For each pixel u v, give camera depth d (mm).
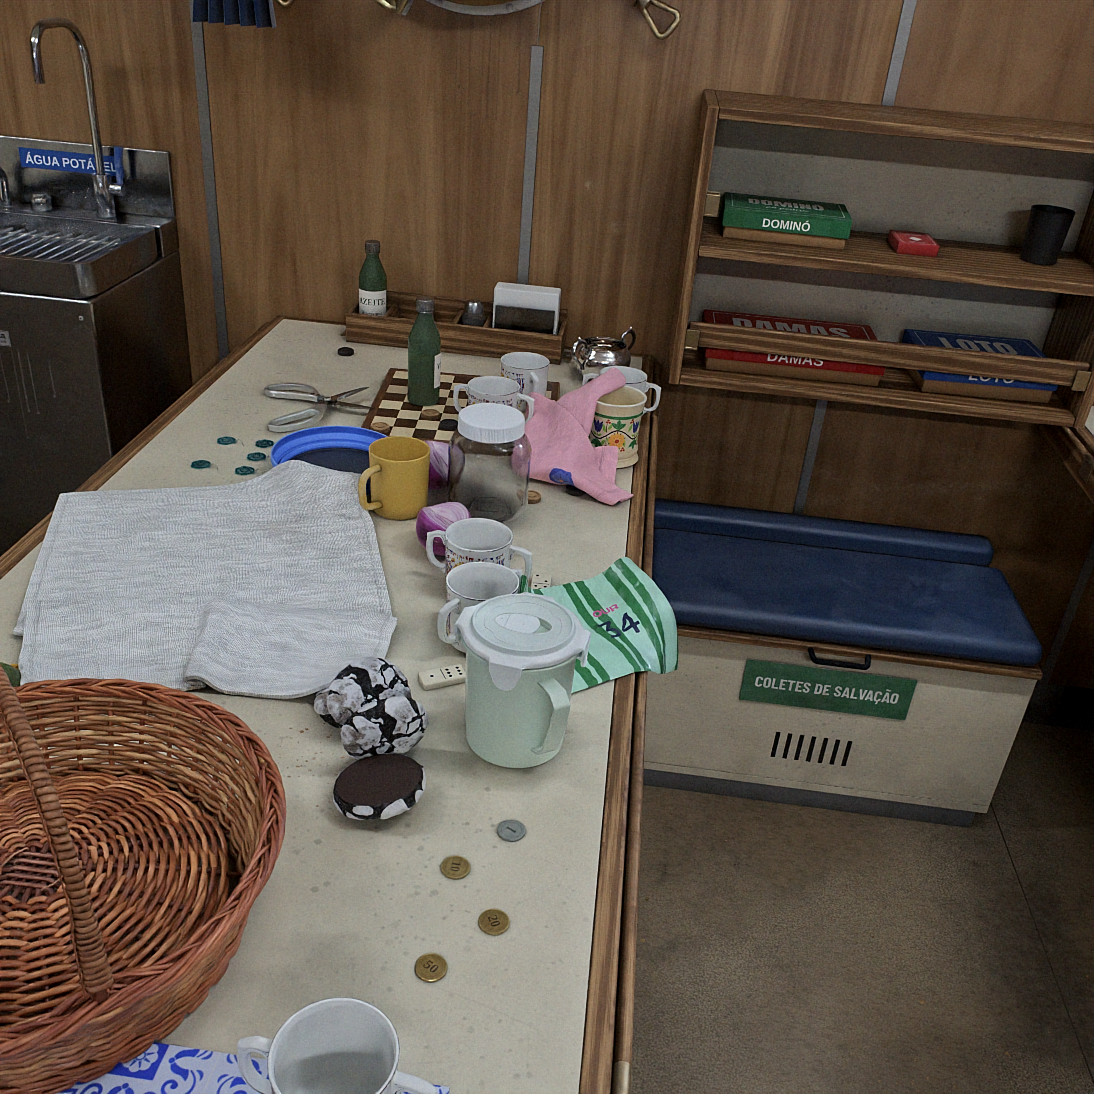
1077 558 2145
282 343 1934
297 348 1917
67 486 1903
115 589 1186
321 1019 674
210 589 1202
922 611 1855
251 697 1047
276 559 1269
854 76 1759
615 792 967
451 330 1932
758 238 1742
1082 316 1781
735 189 1861
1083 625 2220
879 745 1936
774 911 1821
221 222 2001
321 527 1343
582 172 1883
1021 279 1659
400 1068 717
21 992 699
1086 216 1813
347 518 1368
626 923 846
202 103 1896
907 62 1741
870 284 1916
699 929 1775
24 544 1266
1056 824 2061
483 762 989
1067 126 1695
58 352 1774
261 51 1844
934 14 1703
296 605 1185
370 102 1865
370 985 771
